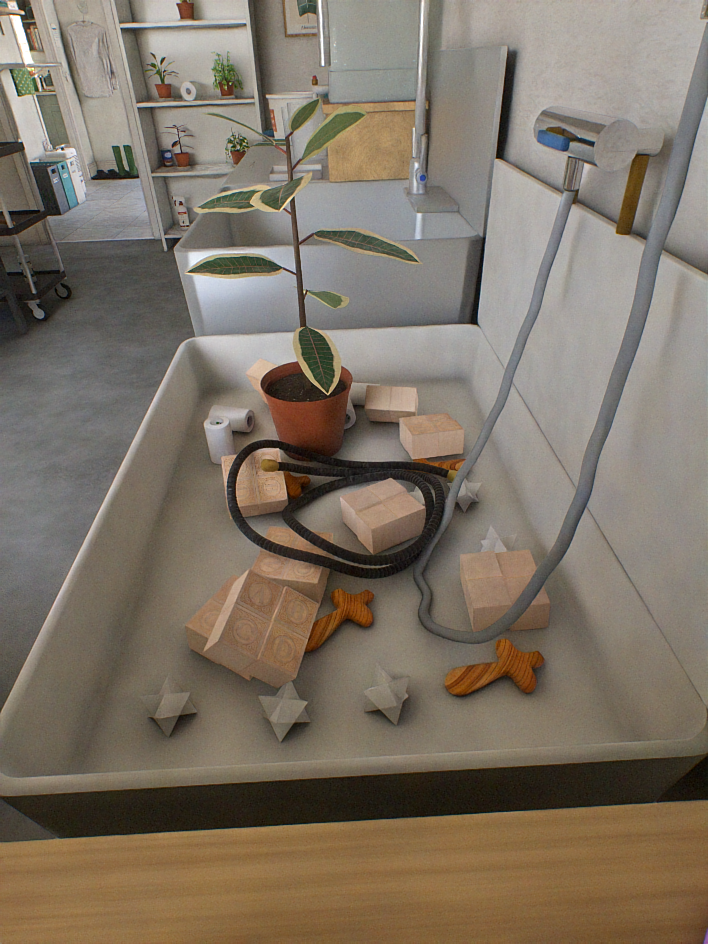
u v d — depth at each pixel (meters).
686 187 0.523
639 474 0.566
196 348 1.161
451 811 0.511
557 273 0.745
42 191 5.626
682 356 0.486
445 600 0.732
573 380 0.712
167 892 0.248
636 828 0.263
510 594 0.679
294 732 0.595
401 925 0.236
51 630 0.568
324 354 0.859
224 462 0.872
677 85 0.529
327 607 0.729
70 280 3.931
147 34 3.954
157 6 3.868
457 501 0.889
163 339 3.038
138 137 4.331
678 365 0.493
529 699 0.617
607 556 0.638
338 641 0.686
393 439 1.042
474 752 0.456
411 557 0.776
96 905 0.245
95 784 0.443
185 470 0.983
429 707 0.613
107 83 6.955
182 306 3.441
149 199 4.587
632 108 0.607
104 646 0.665
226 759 0.574
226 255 0.832
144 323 3.235
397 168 1.636
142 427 0.876
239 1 3.871
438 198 1.345
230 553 0.814
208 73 4.099
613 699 0.612
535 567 0.708
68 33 6.663
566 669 0.645
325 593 0.748
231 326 1.195
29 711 0.516
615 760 0.449
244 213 1.692
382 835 0.264
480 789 0.478
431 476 0.873
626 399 0.584
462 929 0.234
